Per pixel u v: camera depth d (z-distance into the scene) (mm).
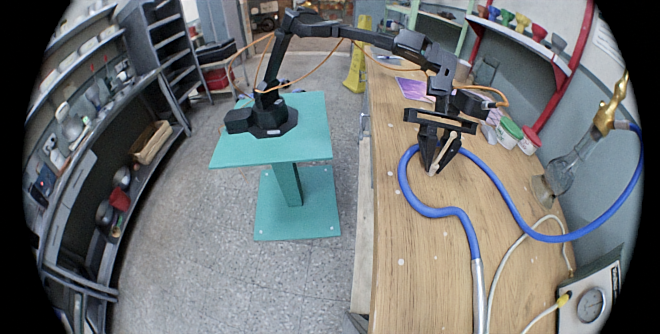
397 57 762
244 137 608
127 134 1058
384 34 272
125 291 558
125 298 522
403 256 238
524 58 384
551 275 157
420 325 173
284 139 600
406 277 219
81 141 388
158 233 930
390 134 399
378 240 255
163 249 866
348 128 1635
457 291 196
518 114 498
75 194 303
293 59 2855
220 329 637
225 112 1827
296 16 285
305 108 715
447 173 334
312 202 1162
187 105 1940
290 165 816
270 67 447
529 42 258
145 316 515
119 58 672
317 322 734
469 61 797
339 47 3395
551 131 321
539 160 391
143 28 626
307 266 926
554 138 309
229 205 1134
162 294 669
